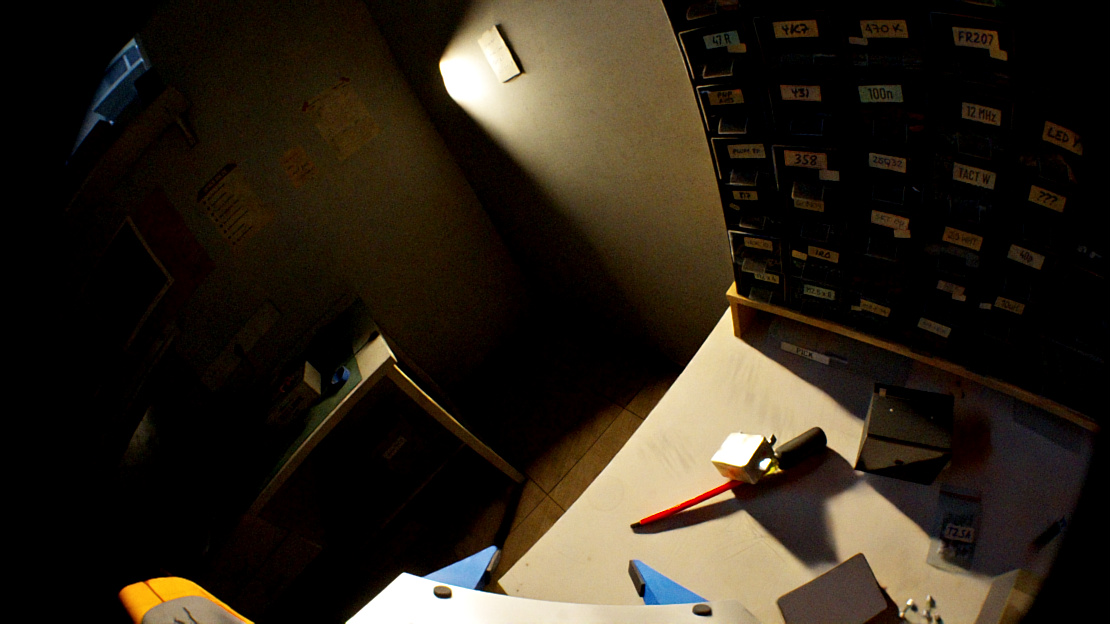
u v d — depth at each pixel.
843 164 0.244
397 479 1.283
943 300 0.224
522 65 0.758
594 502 0.398
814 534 0.266
